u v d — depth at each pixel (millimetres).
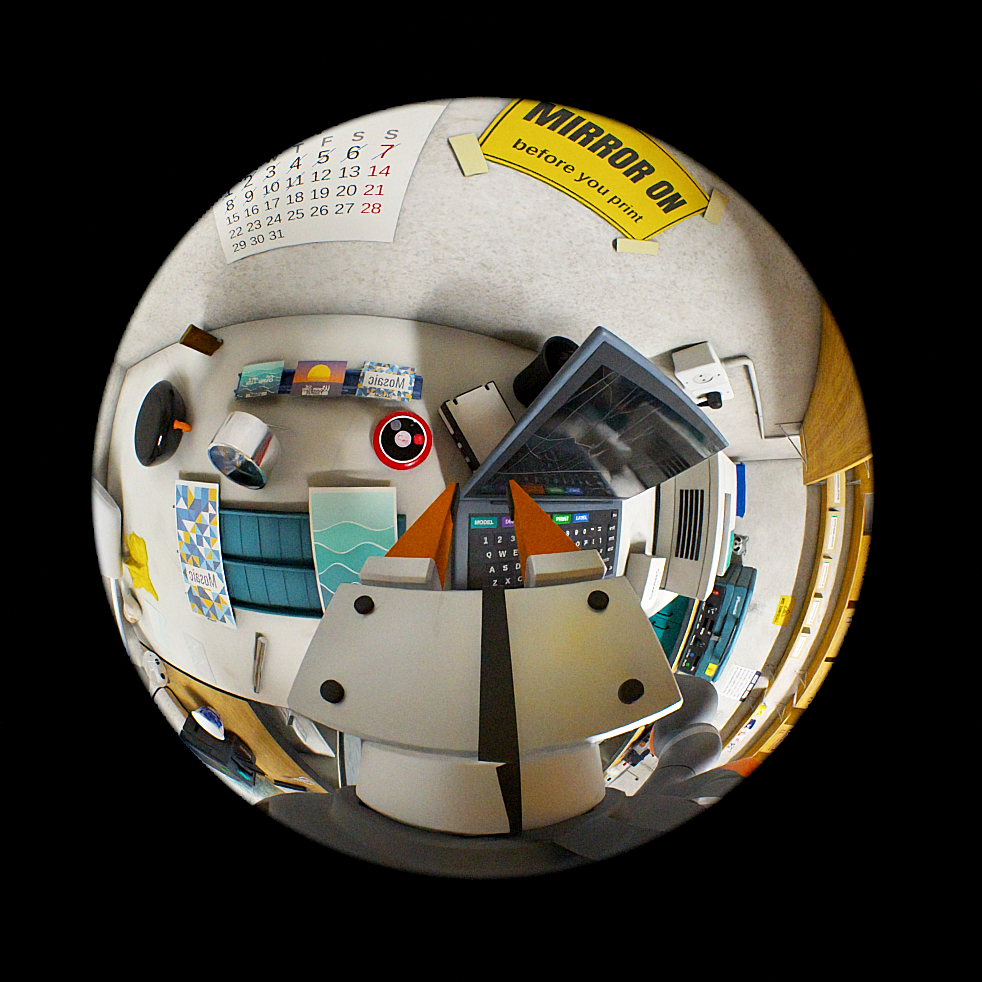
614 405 136
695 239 62
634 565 432
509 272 187
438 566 90
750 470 850
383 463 248
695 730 137
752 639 600
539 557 78
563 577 71
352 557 231
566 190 70
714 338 188
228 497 177
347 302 211
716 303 127
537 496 298
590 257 145
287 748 149
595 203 76
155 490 100
